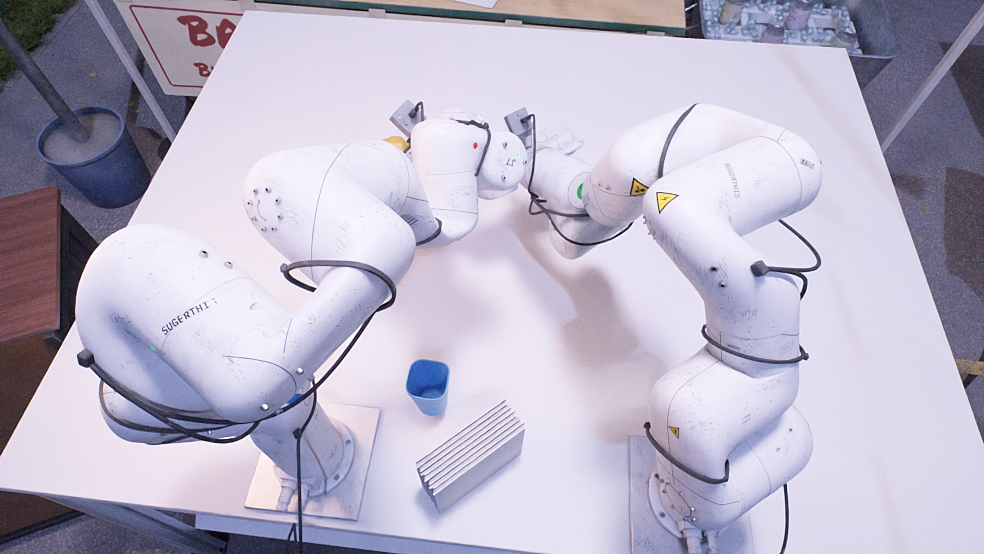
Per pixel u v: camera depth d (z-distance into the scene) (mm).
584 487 922
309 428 766
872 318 1081
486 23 1762
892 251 1161
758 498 629
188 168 1291
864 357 1039
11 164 2478
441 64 1476
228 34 1924
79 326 433
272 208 449
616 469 937
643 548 865
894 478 927
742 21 2033
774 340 550
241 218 1215
